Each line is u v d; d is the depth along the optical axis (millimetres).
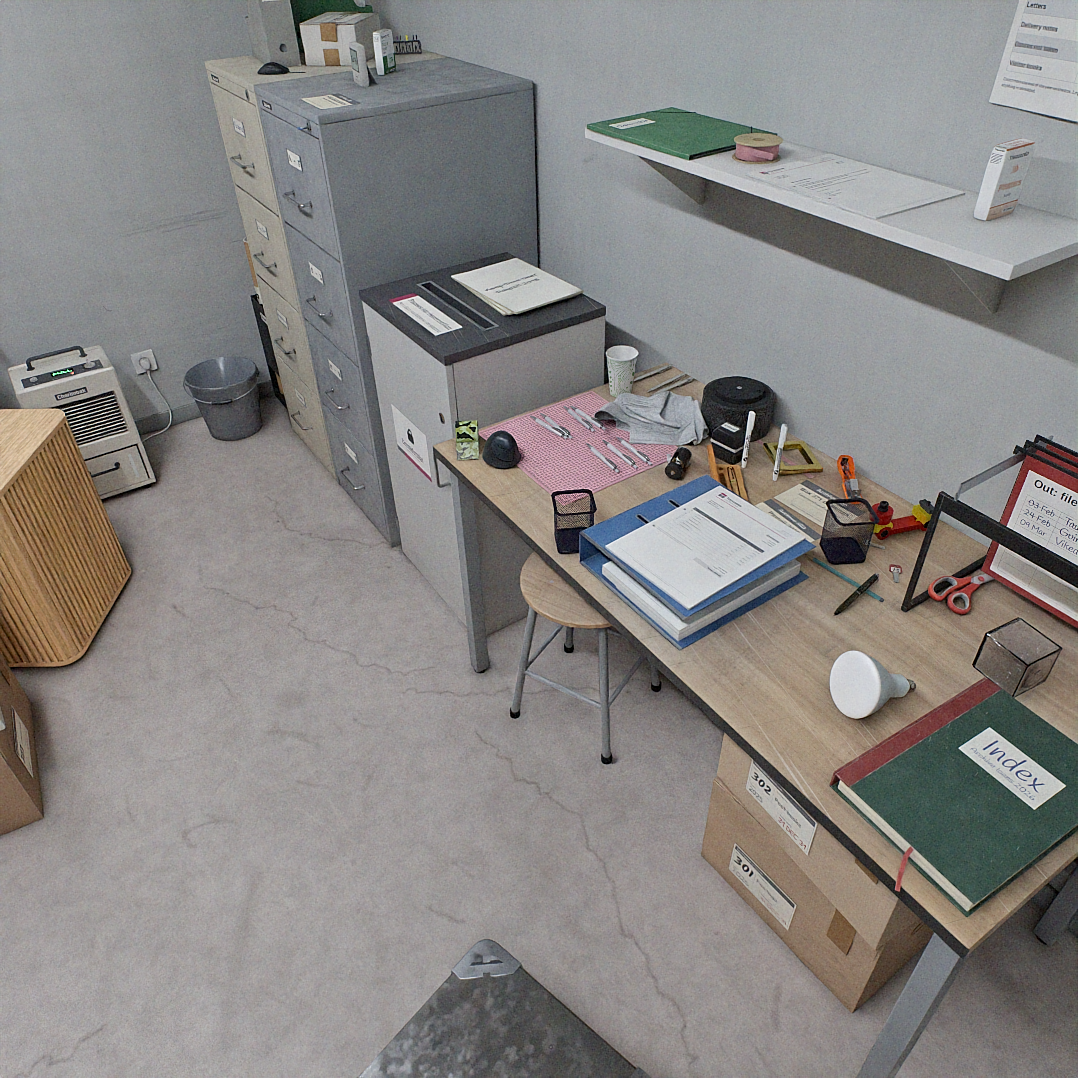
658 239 2125
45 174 2875
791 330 1865
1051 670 1378
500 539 2361
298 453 3361
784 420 1983
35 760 2208
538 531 1700
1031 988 1717
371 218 2245
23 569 2259
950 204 1364
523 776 2148
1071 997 1702
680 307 2149
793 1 1570
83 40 2746
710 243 1977
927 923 1083
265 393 3712
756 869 1774
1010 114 1324
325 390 2862
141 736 2282
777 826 1638
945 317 1543
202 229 3238
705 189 1928
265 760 2209
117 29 2780
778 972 1756
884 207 1350
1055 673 1373
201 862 1987
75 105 2822
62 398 2853
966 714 1271
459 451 1923
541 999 1395
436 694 2368
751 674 1389
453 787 2128
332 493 3141
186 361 3462
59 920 1886
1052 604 1417
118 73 2842
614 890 1905
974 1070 1605
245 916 1881
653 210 2102
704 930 1828
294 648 2523
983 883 1064
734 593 1500
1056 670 1378
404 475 2509
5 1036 1700
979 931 1051
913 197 1385
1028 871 1110
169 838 2038
